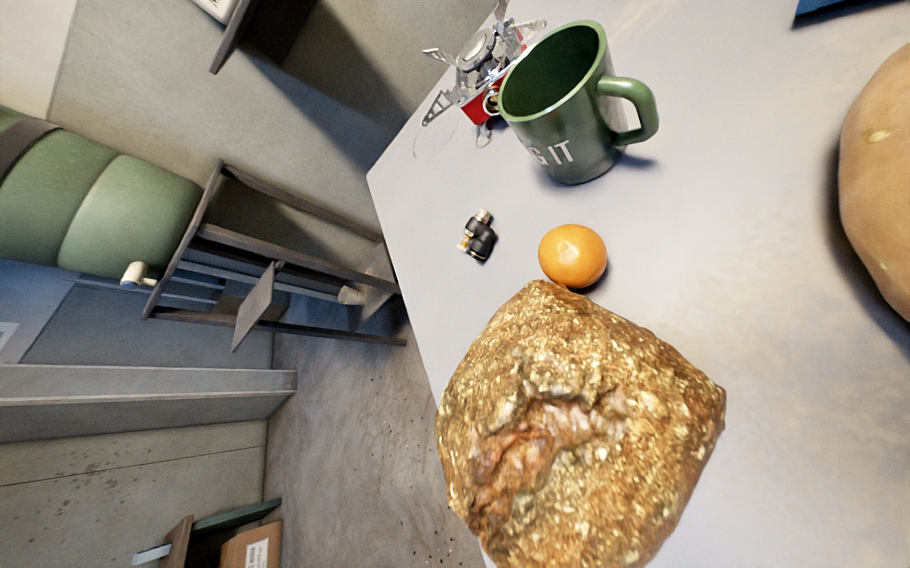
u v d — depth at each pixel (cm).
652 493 11.5
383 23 78.6
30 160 53.4
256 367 231.6
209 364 209.9
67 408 131.2
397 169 49.5
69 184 56.4
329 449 153.4
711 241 18.0
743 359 15.4
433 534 100.0
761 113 18.5
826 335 13.9
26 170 52.8
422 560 99.4
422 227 38.9
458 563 91.4
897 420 12.0
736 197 17.9
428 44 86.1
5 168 51.0
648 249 20.2
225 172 85.3
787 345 14.6
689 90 22.0
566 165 22.9
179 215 68.7
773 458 13.7
